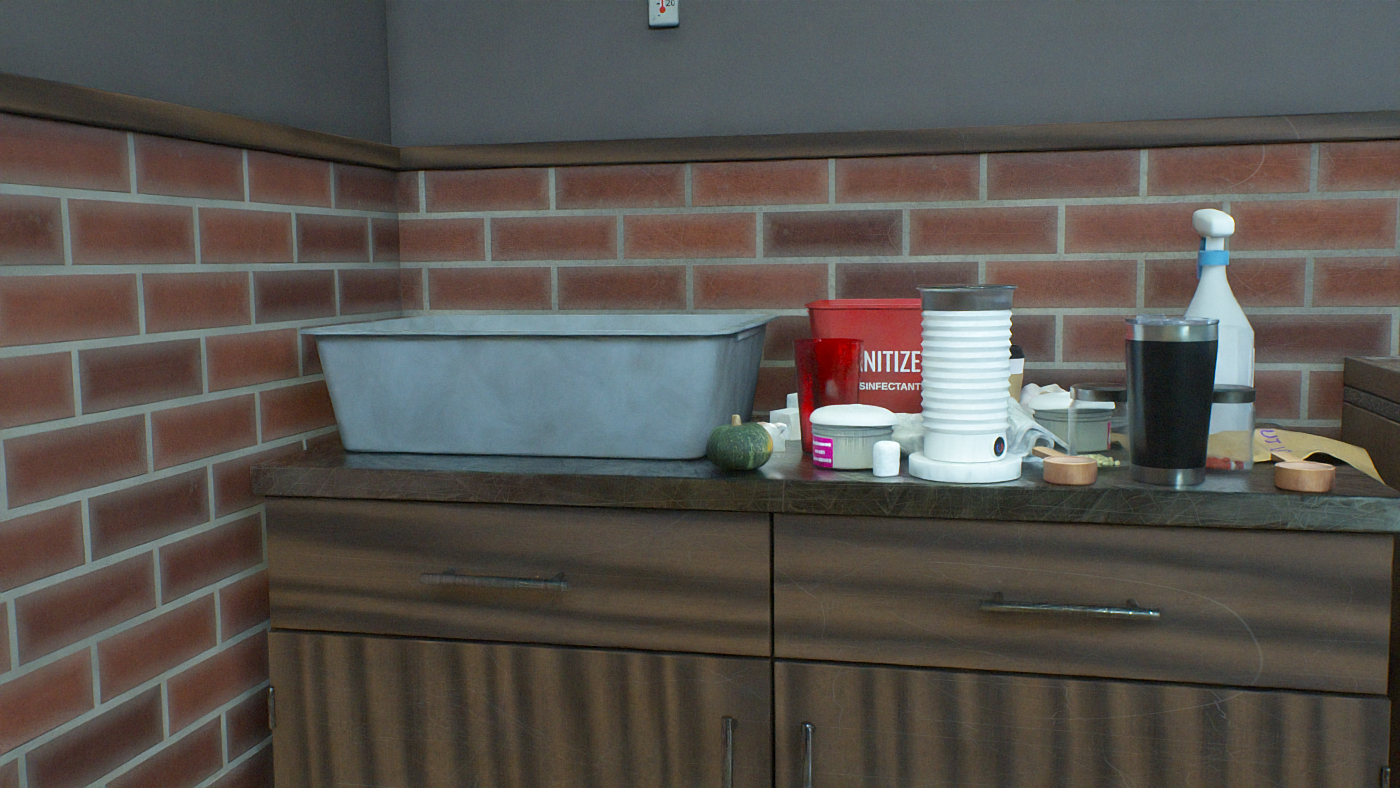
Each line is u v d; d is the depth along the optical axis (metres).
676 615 1.348
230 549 1.505
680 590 1.344
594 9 1.839
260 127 1.536
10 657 1.166
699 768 1.361
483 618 1.399
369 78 1.862
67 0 1.248
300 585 1.446
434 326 1.820
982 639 1.277
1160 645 1.239
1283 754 1.224
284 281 1.614
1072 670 1.260
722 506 1.308
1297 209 1.646
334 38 1.760
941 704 1.294
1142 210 1.688
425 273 1.929
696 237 1.828
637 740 1.374
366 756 1.451
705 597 1.338
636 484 1.326
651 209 1.839
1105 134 1.677
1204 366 1.214
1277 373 1.673
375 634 1.446
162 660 1.383
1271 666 1.218
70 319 1.237
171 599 1.397
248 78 1.555
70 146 1.234
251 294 1.542
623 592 1.359
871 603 1.299
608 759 1.384
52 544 1.217
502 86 1.884
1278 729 1.223
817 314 1.555
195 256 1.431
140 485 1.342
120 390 1.309
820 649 1.316
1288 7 1.635
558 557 1.371
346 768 1.459
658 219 1.838
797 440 1.566
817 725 1.326
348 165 1.774
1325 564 1.197
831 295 1.794
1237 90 1.659
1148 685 1.246
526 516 1.374
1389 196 1.620
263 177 1.565
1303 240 1.648
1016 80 1.719
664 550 1.343
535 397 1.439
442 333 1.426
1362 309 1.642
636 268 1.854
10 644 1.166
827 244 1.787
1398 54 1.613
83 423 1.256
